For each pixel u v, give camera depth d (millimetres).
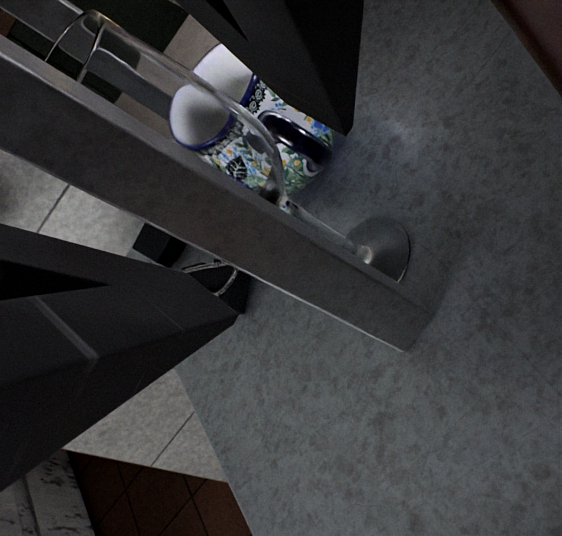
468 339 336
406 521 324
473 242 355
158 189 239
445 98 408
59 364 51
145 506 2012
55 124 210
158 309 72
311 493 370
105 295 68
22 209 584
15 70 196
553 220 327
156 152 231
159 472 2023
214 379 465
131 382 65
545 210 332
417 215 389
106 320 63
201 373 477
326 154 387
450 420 327
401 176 410
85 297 65
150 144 229
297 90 73
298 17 52
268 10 53
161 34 1852
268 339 441
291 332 428
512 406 307
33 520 2023
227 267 473
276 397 416
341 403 378
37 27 448
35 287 66
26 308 57
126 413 778
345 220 430
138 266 81
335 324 403
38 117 207
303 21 53
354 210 428
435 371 343
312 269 295
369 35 483
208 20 69
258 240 272
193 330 72
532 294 321
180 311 74
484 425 314
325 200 451
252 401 430
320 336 408
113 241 642
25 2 436
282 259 284
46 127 209
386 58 460
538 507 283
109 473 2205
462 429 321
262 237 272
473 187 368
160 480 2006
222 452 432
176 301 76
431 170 394
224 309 82
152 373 69
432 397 339
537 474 289
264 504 391
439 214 378
